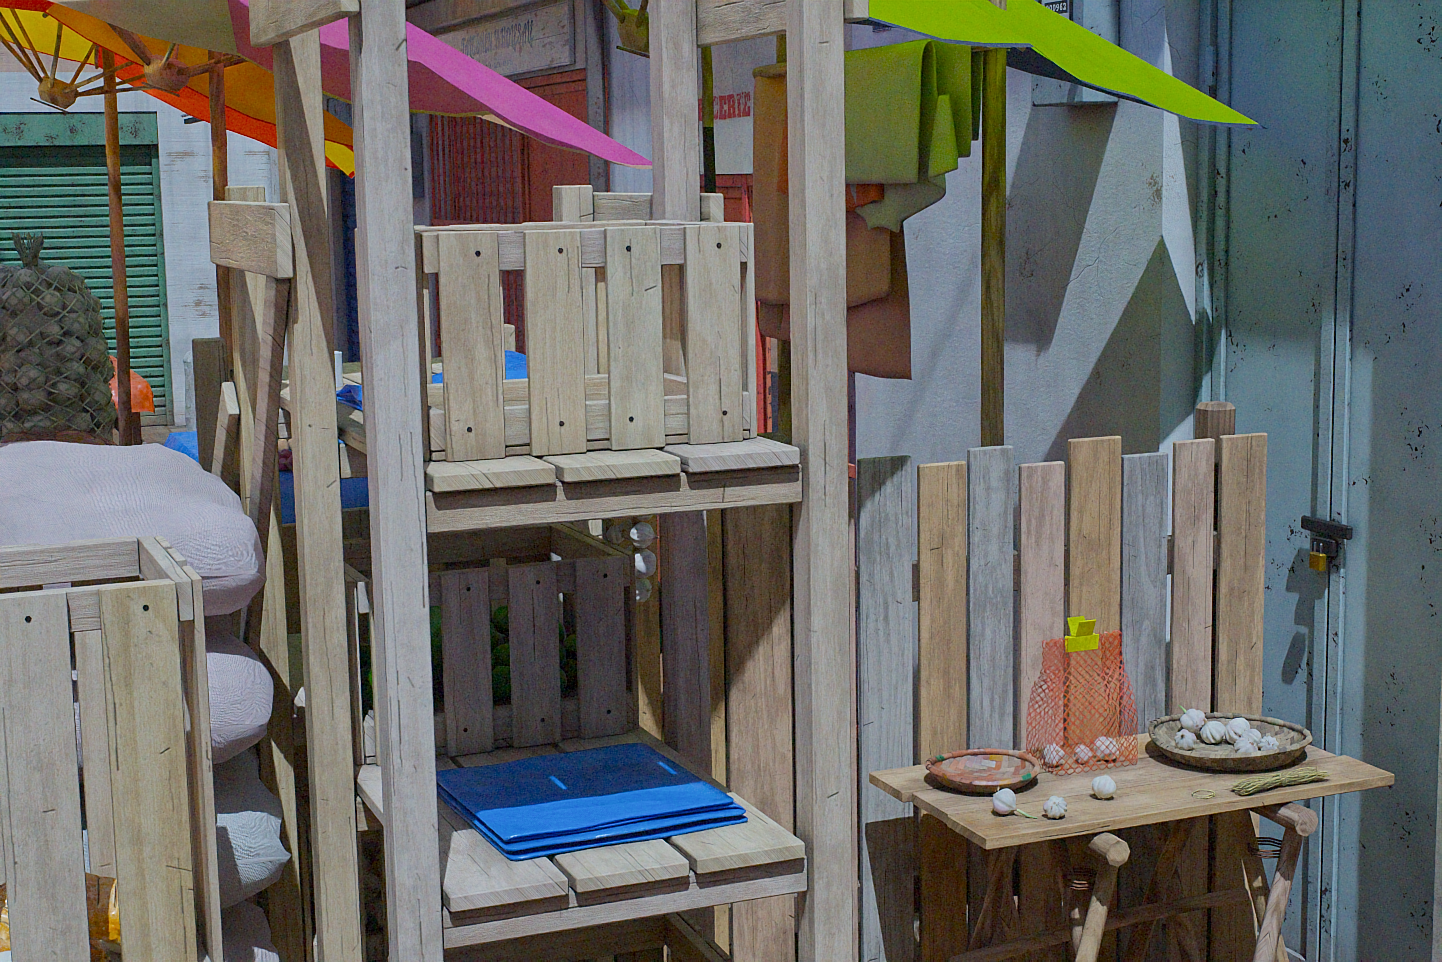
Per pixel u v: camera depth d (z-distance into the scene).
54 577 2.292
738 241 2.324
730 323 2.333
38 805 2.042
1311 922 4.517
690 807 2.423
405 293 2.104
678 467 2.246
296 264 2.497
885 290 4.500
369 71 2.061
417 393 2.122
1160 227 4.674
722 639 3.923
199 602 2.094
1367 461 4.252
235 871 2.502
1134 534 4.249
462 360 2.220
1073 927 3.805
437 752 2.743
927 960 4.191
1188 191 4.681
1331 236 4.288
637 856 2.330
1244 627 4.386
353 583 2.672
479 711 2.746
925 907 4.173
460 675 2.729
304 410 2.524
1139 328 4.782
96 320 3.489
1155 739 4.042
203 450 3.357
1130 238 4.790
